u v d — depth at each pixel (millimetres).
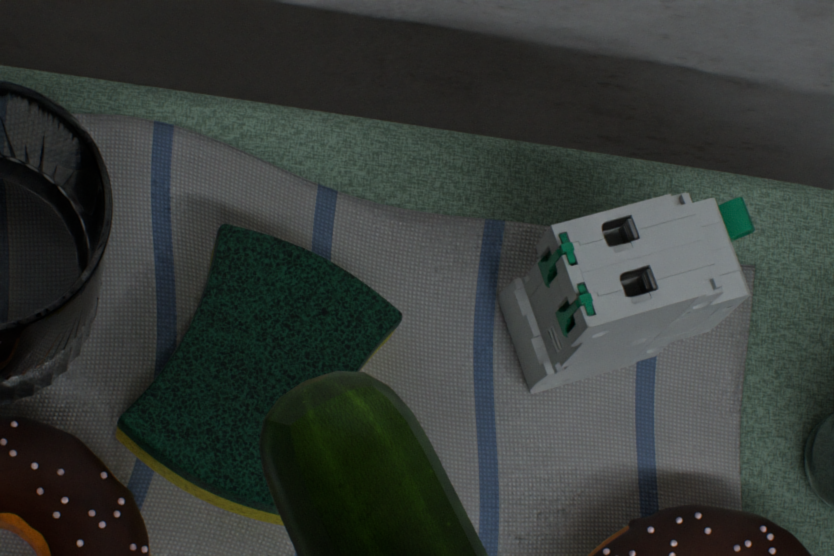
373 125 810
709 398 800
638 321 723
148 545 720
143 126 792
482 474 776
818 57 1018
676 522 746
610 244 730
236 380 741
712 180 827
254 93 1121
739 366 805
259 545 755
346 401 507
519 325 773
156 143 791
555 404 789
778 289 818
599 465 785
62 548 706
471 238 801
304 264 759
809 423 805
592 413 790
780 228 825
